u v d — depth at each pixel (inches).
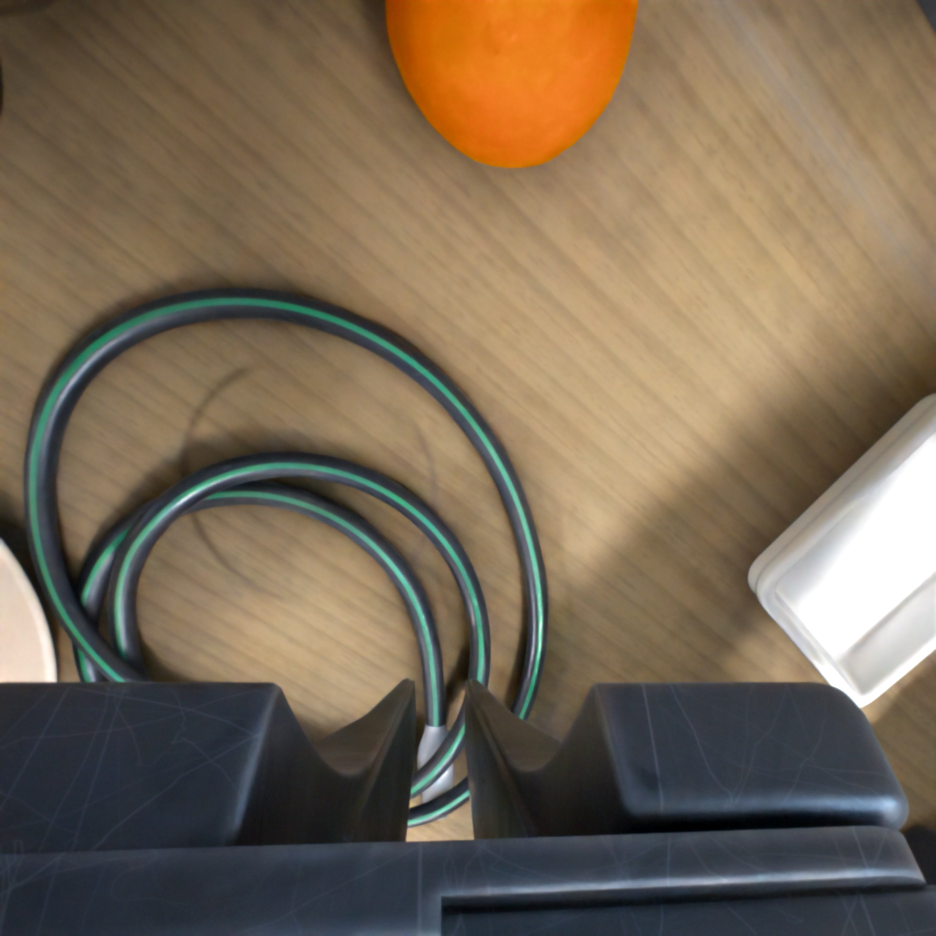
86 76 6.50
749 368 8.59
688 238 7.87
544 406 8.38
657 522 9.24
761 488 9.29
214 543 8.40
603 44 5.75
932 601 9.87
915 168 7.98
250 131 6.84
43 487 7.54
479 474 8.59
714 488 9.17
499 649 9.64
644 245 7.83
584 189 7.50
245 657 9.07
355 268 7.45
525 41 5.50
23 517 7.94
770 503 9.40
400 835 4.88
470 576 8.79
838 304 8.45
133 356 7.46
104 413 7.63
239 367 7.66
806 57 7.36
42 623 7.80
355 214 7.26
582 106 6.08
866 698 9.84
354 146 7.02
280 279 7.38
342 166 7.07
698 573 9.66
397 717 4.53
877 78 7.55
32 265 7.00
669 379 8.49
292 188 7.08
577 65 5.74
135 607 8.37
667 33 7.08
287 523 8.45
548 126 6.11
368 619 9.14
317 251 7.33
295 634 9.06
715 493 9.21
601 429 8.61
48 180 6.75
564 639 9.74
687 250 7.92
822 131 7.66
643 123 7.35
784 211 7.93
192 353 7.53
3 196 6.75
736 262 8.06
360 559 8.79
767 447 9.06
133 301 7.25
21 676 8.07
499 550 9.04
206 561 8.48
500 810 3.55
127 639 8.38
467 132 6.20
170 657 8.91
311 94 6.80
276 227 7.19
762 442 9.02
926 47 7.51
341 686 9.47
